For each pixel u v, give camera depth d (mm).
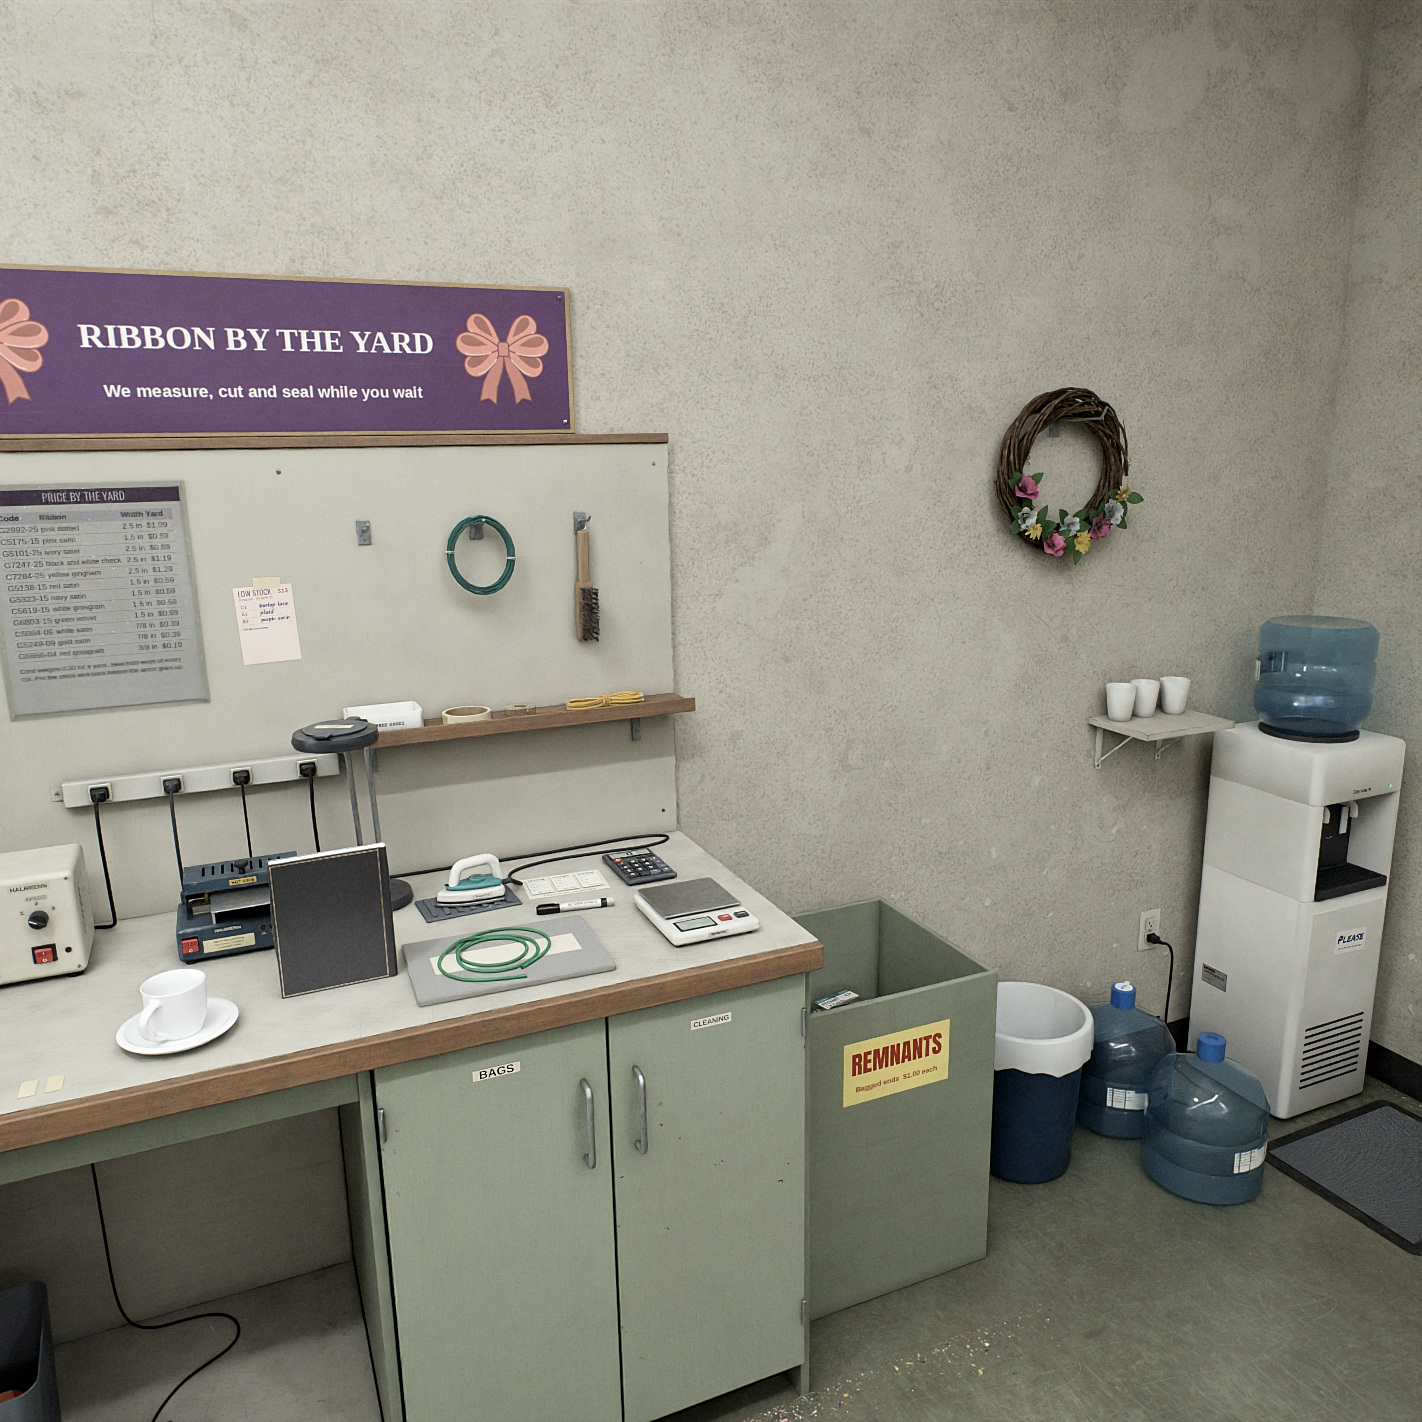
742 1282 1897
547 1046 1658
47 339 1737
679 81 2066
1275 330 2776
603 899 1963
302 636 1976
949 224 2351
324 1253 2225
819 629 2417
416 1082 1585
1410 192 2674
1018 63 2342
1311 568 2995
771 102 2145
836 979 2585
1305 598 3008
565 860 2195
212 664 1925
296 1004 1634
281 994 1666
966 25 2277
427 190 1930
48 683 1829
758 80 2126
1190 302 2651
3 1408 1572
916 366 2386
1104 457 2603
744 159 2145
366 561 1995
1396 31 2665
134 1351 2029
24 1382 1820
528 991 1661
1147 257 2575
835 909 2545
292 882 1623
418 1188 1619
